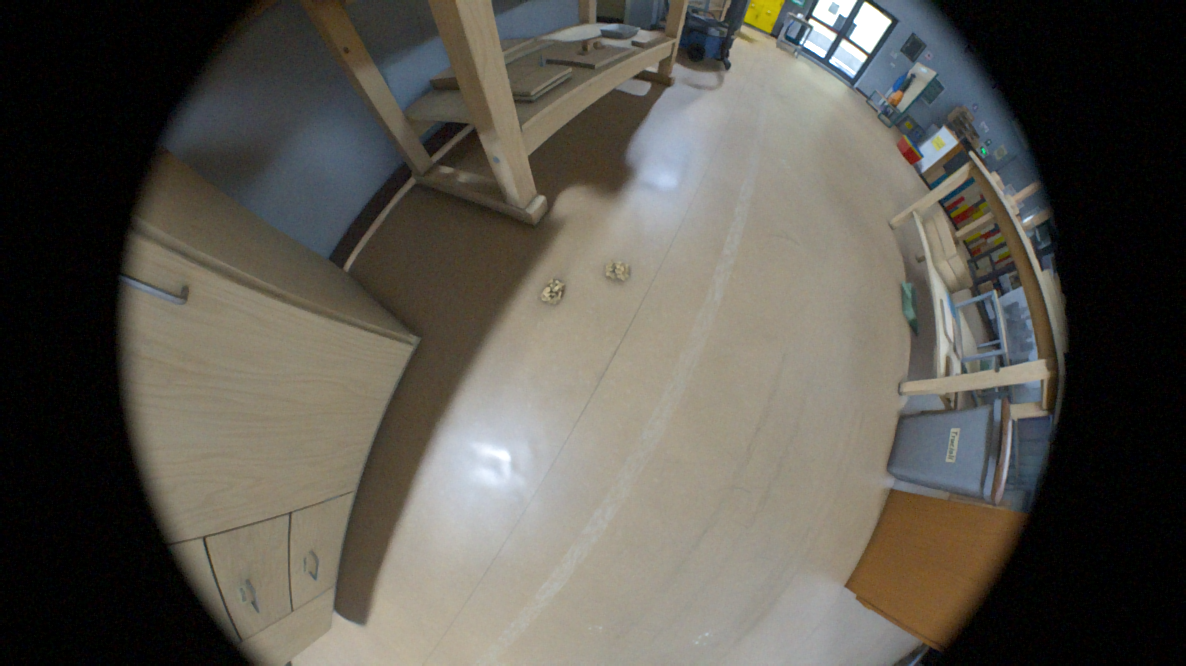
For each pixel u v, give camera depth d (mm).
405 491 513
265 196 270
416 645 331
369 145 525
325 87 247
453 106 469
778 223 728
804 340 626
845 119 1176
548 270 664
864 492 487
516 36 654
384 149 590
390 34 278
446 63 535
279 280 190
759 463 544
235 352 116
